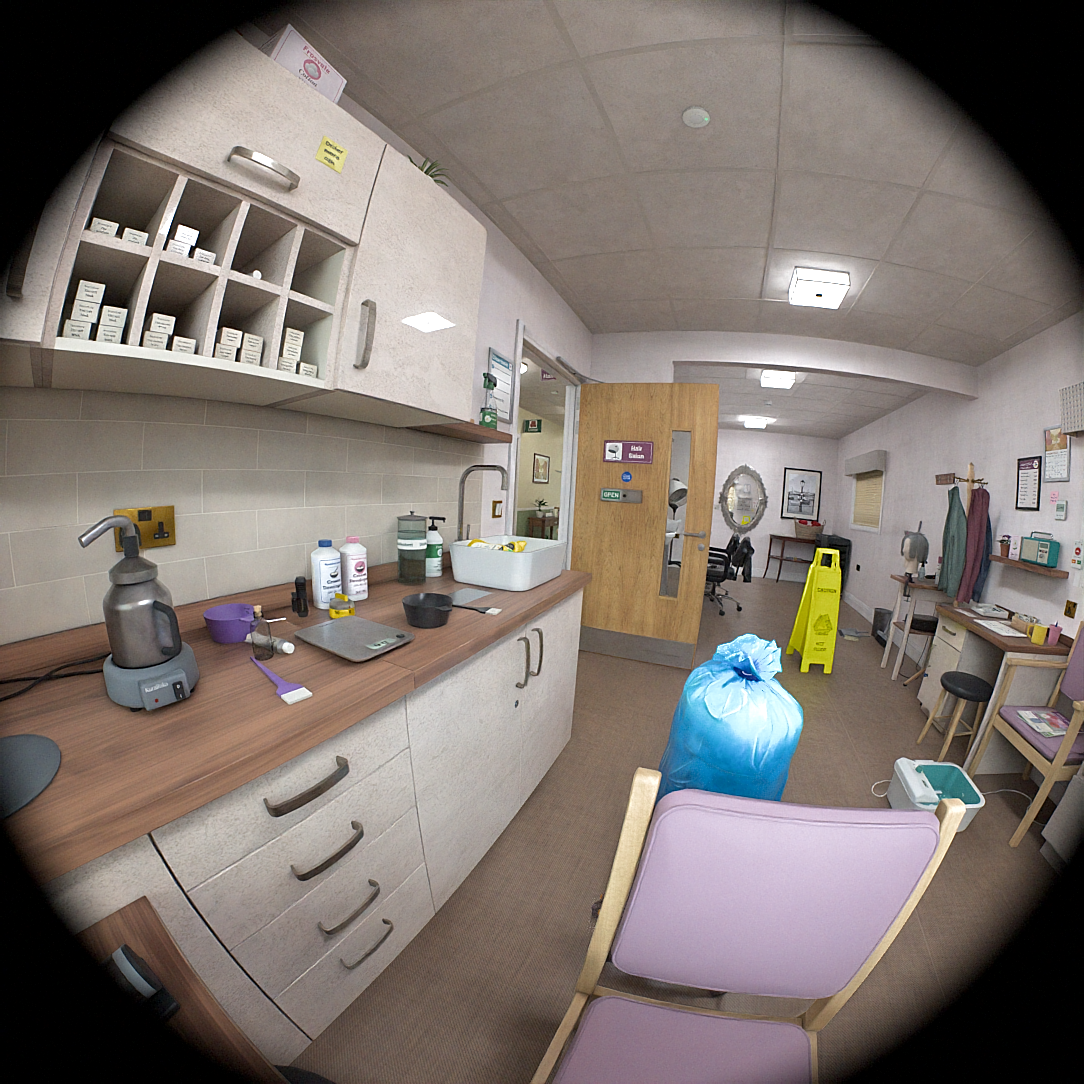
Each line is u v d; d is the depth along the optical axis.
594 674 2.707
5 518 0.295
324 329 0.701
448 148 1.020
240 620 0.671
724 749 1.087
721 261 1.706
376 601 1.071
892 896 0.259
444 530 1.594
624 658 2.975
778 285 1.804
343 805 0.555
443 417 1.085
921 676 2.386
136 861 0.221
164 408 0.583
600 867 1.121
